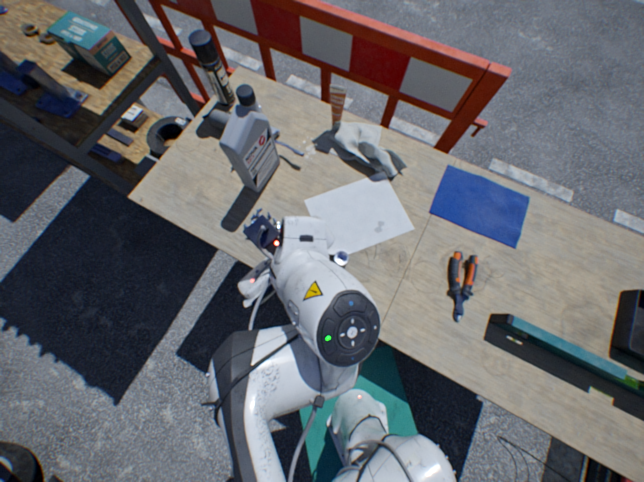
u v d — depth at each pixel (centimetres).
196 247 160.8
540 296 64.0
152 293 152.4
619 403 56.9
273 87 85.2
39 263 158.7
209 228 70.4
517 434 129.3
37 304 151.2
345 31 80.8
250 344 24.8
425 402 134.0
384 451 41.3
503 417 131.6
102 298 151.9
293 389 23.9
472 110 82.8
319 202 72.3
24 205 170.8
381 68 85.6
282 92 84.5
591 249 67.5
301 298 22.7
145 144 118.9
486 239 68.6
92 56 69.1
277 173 75.4
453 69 74.9
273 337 26.3
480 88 75.8
